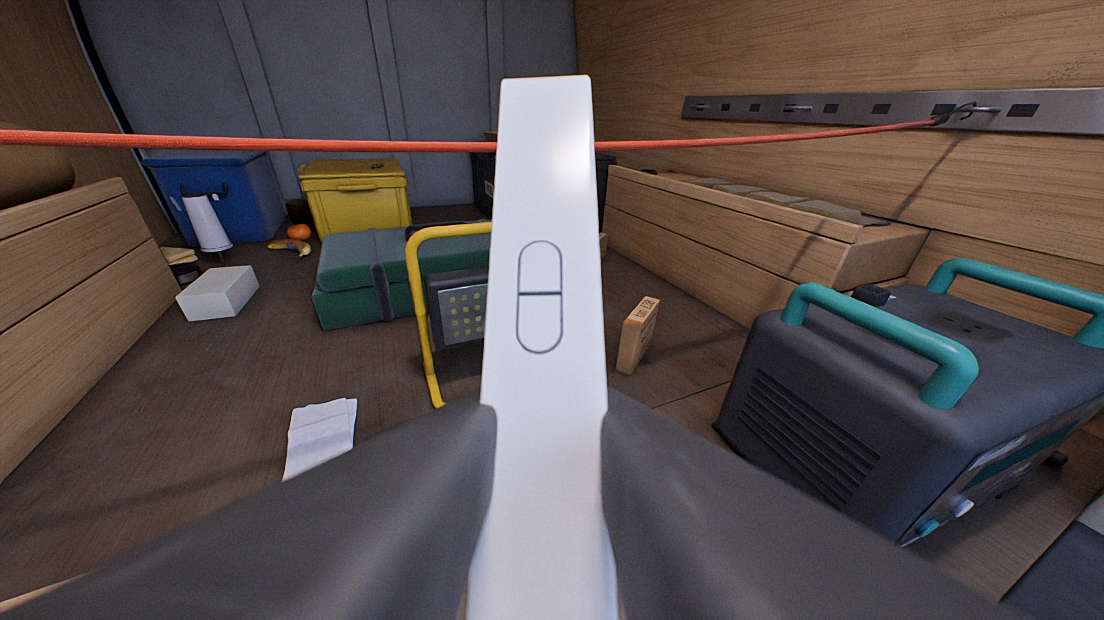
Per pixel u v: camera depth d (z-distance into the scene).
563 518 0.066
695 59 1.108
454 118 1.597
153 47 1.155
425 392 0.602
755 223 0.755
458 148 0.303
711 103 1.083
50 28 0.969
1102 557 0.412
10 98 0.831
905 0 0.666
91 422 0.524
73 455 0.476
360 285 0.733
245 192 1.136
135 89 1.180
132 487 0.439
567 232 0.086
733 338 0.781
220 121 1.297
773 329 0.423
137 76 1.169
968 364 0.281
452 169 1.692
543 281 0.082
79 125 1.014
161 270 0.814
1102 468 0.512
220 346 0.695
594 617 0.060
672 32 1.155
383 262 0.746
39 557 0.370
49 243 0.559
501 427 0.072
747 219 0.770
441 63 1.485
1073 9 0.518
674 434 0.058
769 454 0.451
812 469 0.400
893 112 0.714
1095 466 0.515
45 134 0.210
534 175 0.092
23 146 0.593
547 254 0.084
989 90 0.601
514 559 0.064
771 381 0.431
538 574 0.063
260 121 1.332
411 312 0.807
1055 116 0.547
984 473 0.334
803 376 0.394
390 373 0.642
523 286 0.081
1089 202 0.539
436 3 1.390
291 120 1.375
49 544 0.381
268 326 0.762
